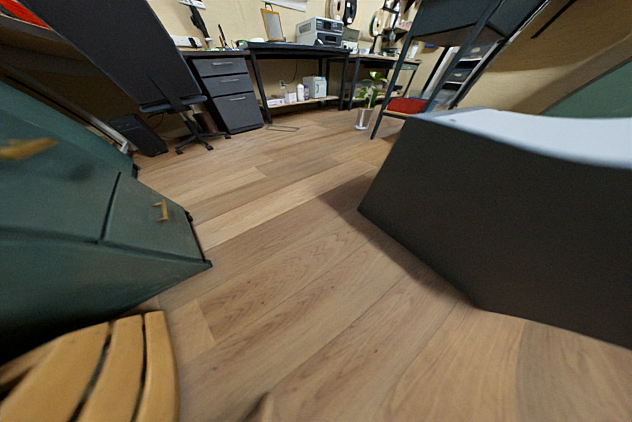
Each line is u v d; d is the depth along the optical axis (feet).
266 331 1.169
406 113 2.893
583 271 0.586
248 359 1.019
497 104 2.563
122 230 0.775
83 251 0.572
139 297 1.117
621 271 0.522
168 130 4.484
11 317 0.625
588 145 0.534
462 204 0.901
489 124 0.751
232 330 1.165
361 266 1.572
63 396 0.623
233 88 3.365
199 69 2.688
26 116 1.561
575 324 0.725
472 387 0.877
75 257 0.568
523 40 2.022
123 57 1.781
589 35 1.814
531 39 1.989
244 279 1.491
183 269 1.223
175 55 2.022
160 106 2.499
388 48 5.286
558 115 1.705
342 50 4.062
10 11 1.794
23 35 1.823
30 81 2.504
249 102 3.879
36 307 0.646
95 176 0.834
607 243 0.502
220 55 2.706
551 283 0.697
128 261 0.781
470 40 1.619
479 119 0.827
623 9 1.713
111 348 0.772
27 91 2.662
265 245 1.772
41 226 0.469
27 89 2.651
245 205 2.251
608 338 0.675
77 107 2.854
